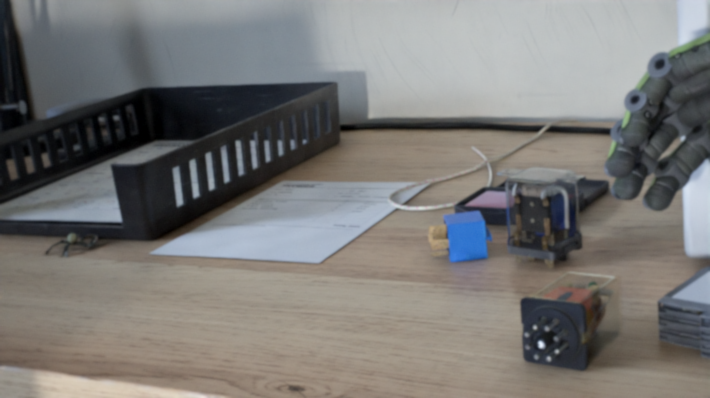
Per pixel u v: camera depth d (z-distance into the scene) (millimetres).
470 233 736
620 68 1114
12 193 1065
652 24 1087
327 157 1095
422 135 1147
